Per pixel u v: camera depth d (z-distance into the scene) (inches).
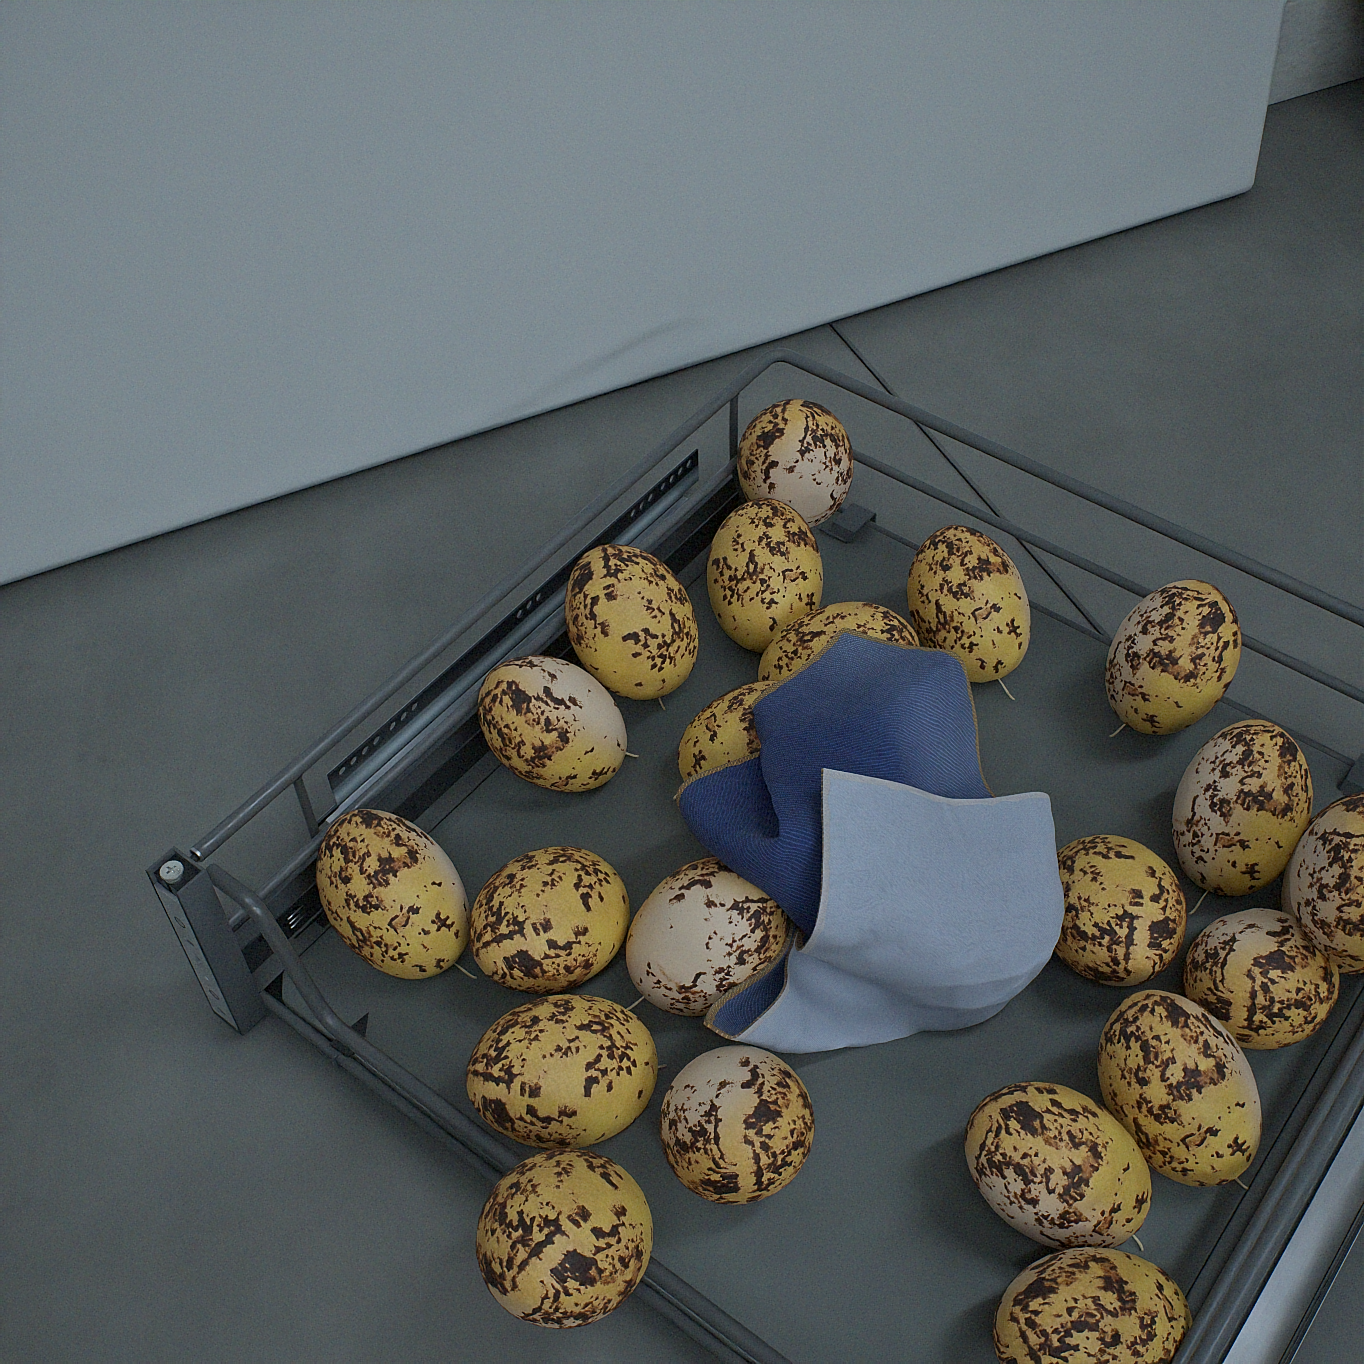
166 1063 31.41
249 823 35.07
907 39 41.00
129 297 36.51
